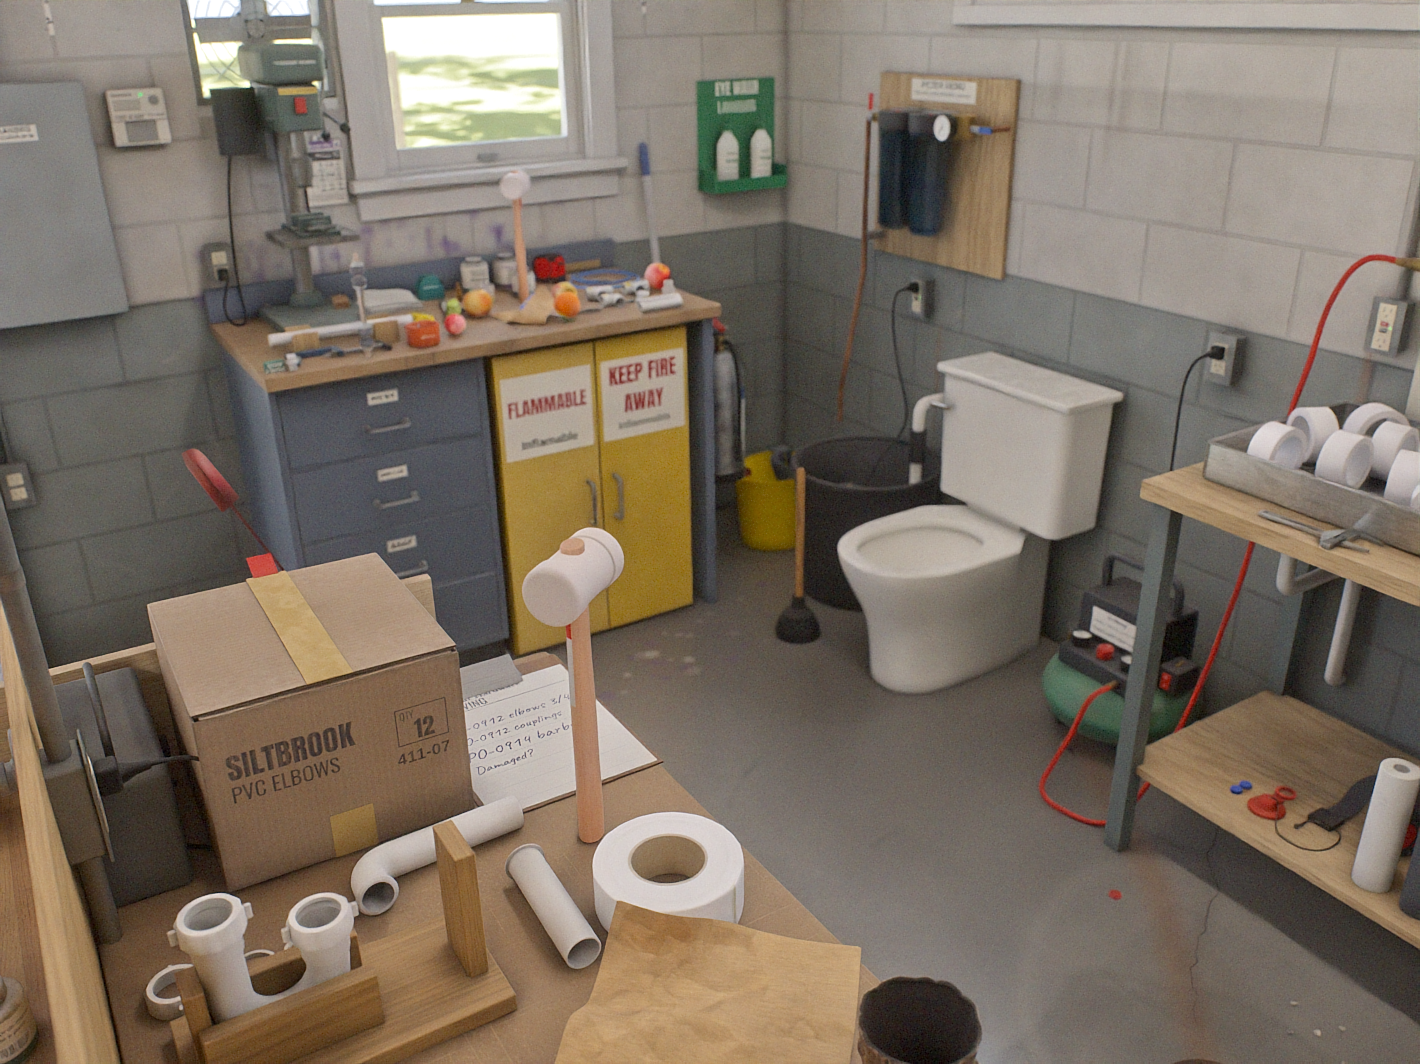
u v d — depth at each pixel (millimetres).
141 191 3029
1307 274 2527
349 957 1066
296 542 2932
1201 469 2322
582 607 1168
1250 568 2816
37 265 2878
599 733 1527
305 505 2912
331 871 1295
